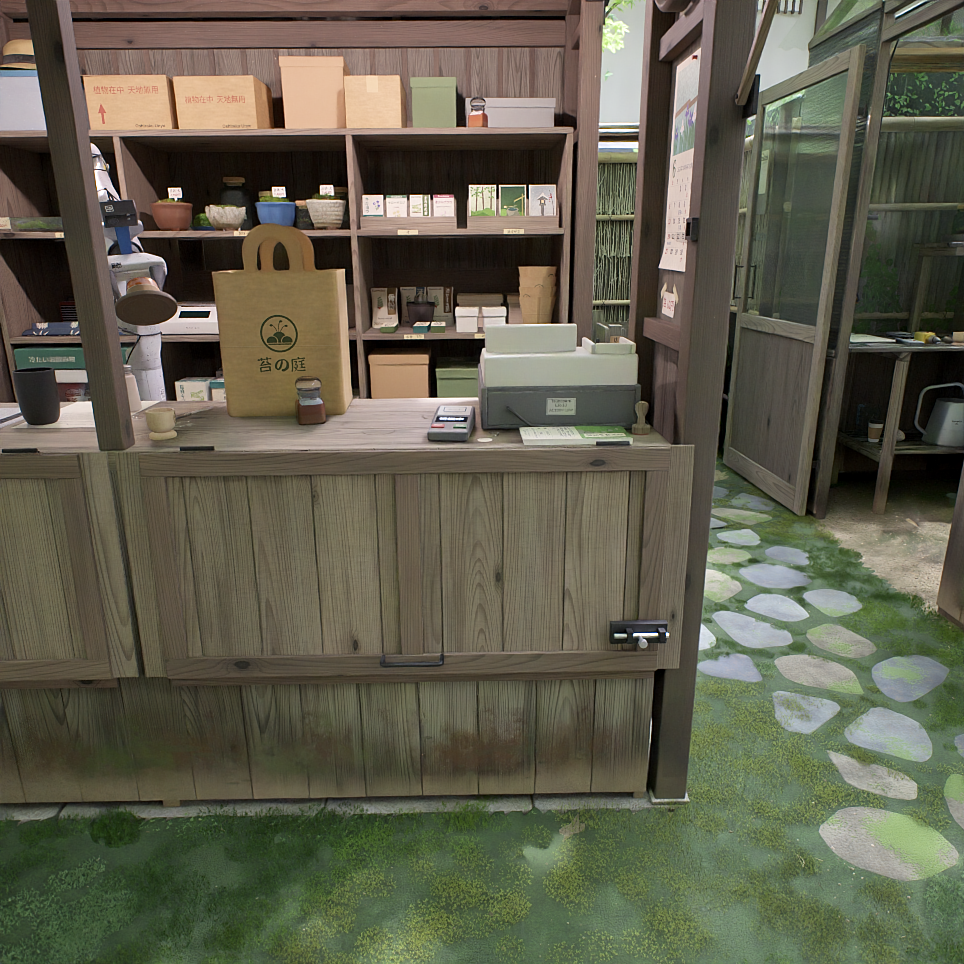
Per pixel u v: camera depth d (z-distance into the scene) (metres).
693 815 1.643
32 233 2.709
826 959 1.307
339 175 3.112
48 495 1.434
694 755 1.827
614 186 4.839
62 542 1.455
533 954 1.322
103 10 2.880
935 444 3.531
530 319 2.879
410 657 1.520
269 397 1.700
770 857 1.528
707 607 2.597
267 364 1.677
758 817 1.633
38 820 1.646
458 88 3.022
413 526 1.446
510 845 1.561
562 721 1.617
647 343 1.830
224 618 1.503
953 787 1.720
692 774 1.772
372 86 2.647
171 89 2.758
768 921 1.383
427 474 1.431
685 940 1.339
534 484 1.439
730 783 1.741
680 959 1.310
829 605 2.602
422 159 3.099
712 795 1.700
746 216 3.891
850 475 3.992
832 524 3.382
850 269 3.104
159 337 2.179
